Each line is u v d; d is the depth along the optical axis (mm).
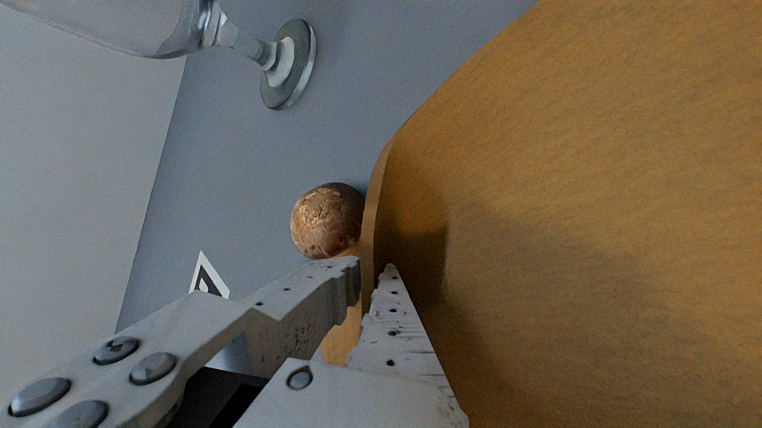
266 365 73
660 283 64
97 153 448
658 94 63
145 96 456
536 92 76
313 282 97
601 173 71
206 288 321
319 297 96
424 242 112
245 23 337
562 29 71
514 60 76
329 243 157
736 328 55
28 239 437
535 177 81
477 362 84
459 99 82
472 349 88
